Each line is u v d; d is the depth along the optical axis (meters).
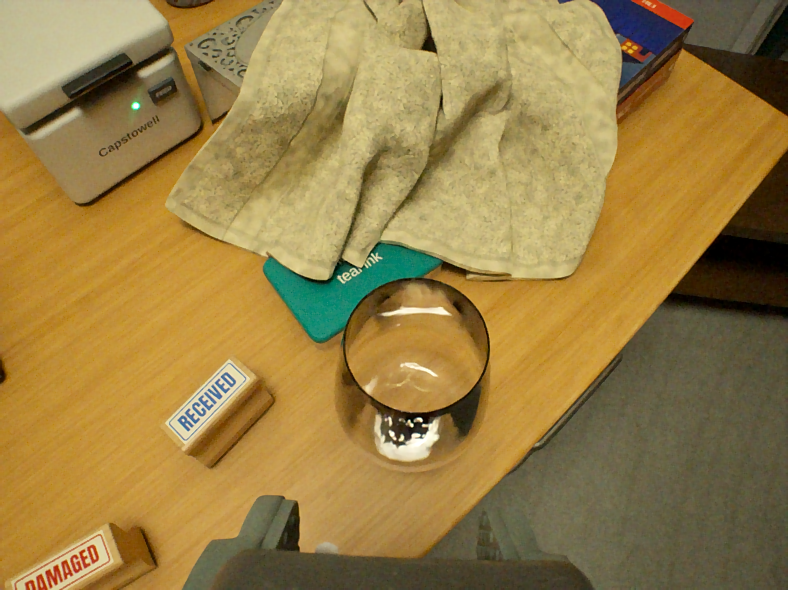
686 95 0.491
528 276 0.378
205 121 0.452
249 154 0.348
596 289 0.379
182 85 0.396
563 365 0.350
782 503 1.146
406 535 0.296
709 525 1.122
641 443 1.217
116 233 0.392
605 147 0.356
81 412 0.323
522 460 0.576
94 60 0.331
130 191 0.412
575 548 1.100
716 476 1.177
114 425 0.320
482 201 0.387
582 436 1.224
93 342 0.347
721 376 1.303
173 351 0.347
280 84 0.329
